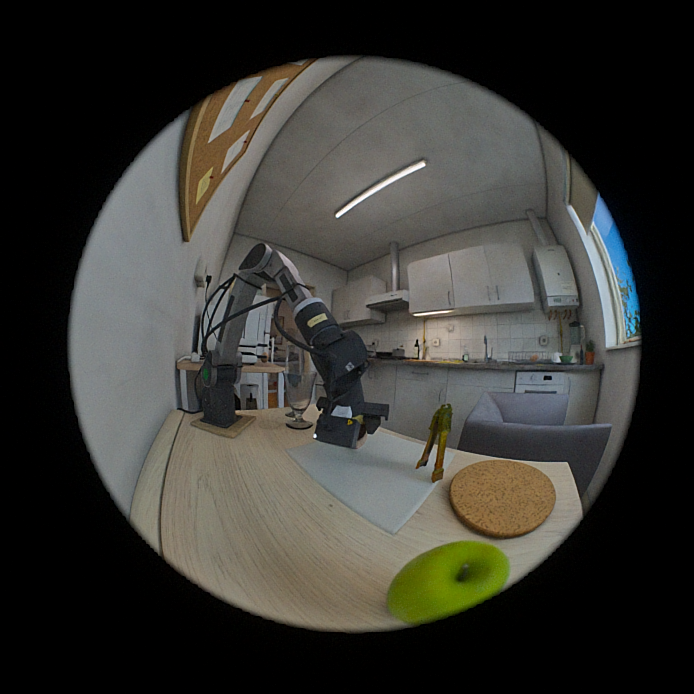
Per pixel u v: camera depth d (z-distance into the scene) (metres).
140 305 0.132
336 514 0.147
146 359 0.171
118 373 0.074
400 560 0.073
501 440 0.397
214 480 0.147
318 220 1.889
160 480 0.080
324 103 0.357
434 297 1.748
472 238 1.647
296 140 0.703
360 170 1.105
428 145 0.696
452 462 0.251
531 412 0.617
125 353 0.096
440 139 0.595
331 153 0.897
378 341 2.717
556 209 0.491
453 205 1.354
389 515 0.145
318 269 2.945
